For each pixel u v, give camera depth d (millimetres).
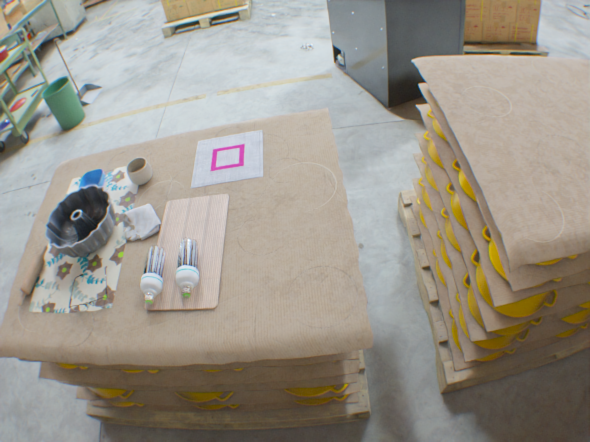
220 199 1221
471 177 1082
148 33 4371
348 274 990
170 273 1072
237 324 949
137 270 1101
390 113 2579
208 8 4033
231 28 3934
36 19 4954
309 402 1336
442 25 2247
